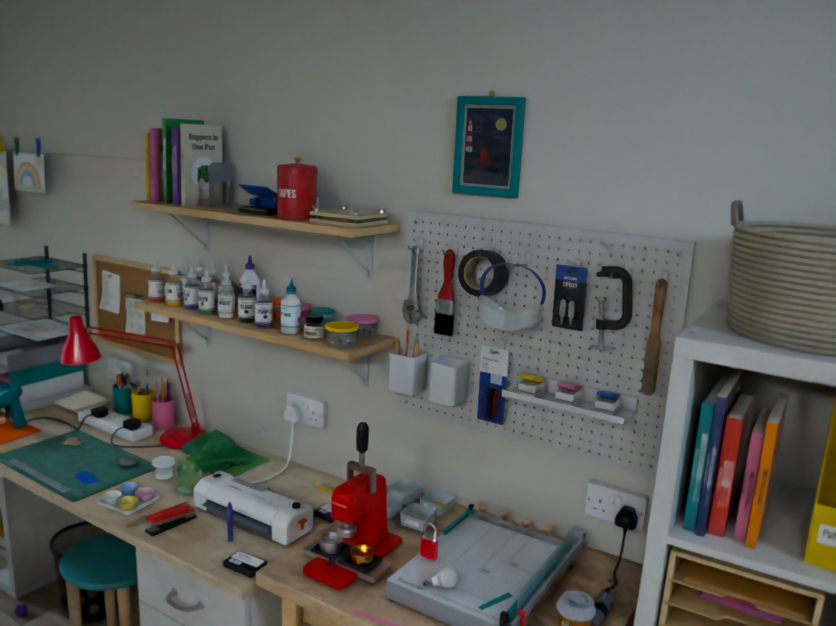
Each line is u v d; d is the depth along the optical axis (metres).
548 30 1.685
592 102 1.660
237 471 2.240
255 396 2.398
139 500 2.017
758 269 1.223
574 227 1.732
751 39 1.464
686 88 1.547
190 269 2.232
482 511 1.938
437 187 1.910
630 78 1.606
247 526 1.900
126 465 2.214
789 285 1.172
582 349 1.743
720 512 1.304
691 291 1.612
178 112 2.375
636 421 1.728
